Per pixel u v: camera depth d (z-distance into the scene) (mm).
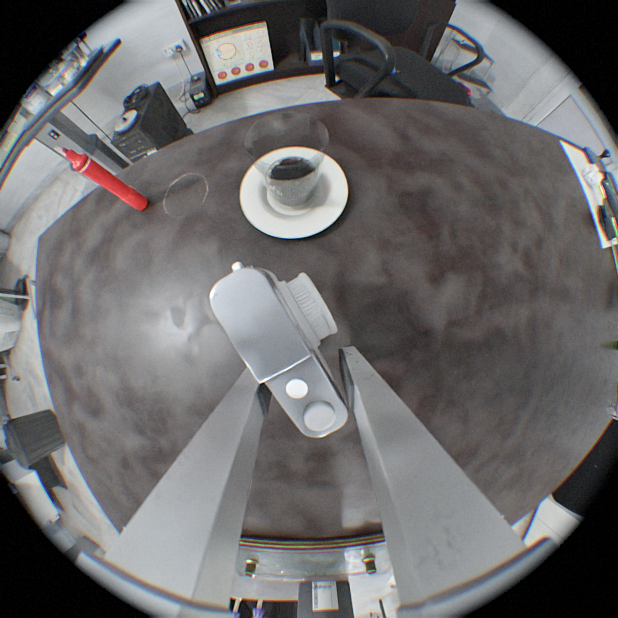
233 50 755
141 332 214
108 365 212
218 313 72
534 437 198
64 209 1031
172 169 226
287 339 75
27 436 564
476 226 217
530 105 715
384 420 58
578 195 222
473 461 199
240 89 1055
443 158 223
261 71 959
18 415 925
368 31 282
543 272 213
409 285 214
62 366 213
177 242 220
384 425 56
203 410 209
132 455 205
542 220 218
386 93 491
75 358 213
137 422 208
